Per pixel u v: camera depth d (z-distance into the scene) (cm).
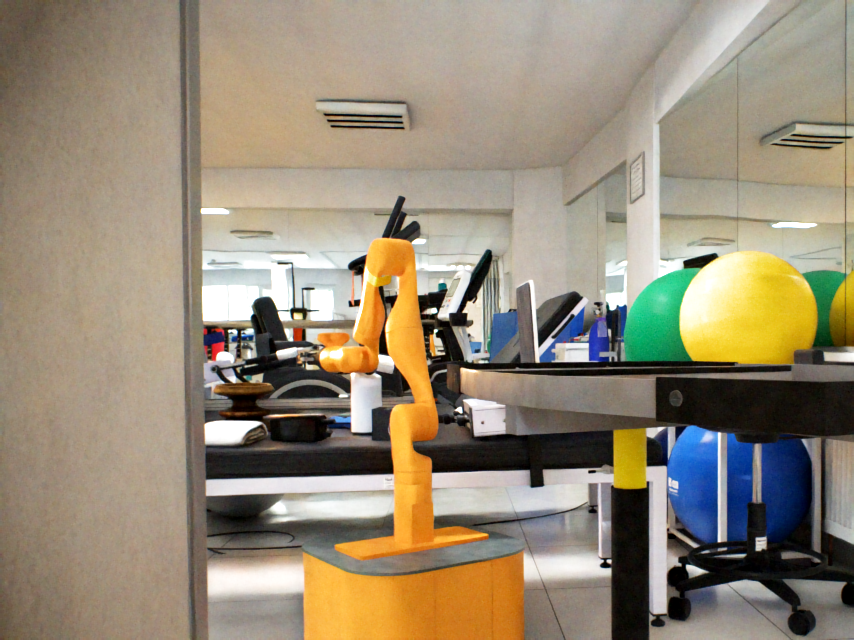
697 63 442.0
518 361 335.9
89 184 69.6
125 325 77.2
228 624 247.7
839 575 261.6
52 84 63.0
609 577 297.0
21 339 58.3
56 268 63.6
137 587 79.6
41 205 61.3
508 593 205.0
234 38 489.3
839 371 120.0
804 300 303.7
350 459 227.7
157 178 85.9
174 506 90.5
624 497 117.9
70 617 65.4
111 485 73.7
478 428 238.6
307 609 208.8
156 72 85.7
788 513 309.3
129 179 78.3
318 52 514.0
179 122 93.0
